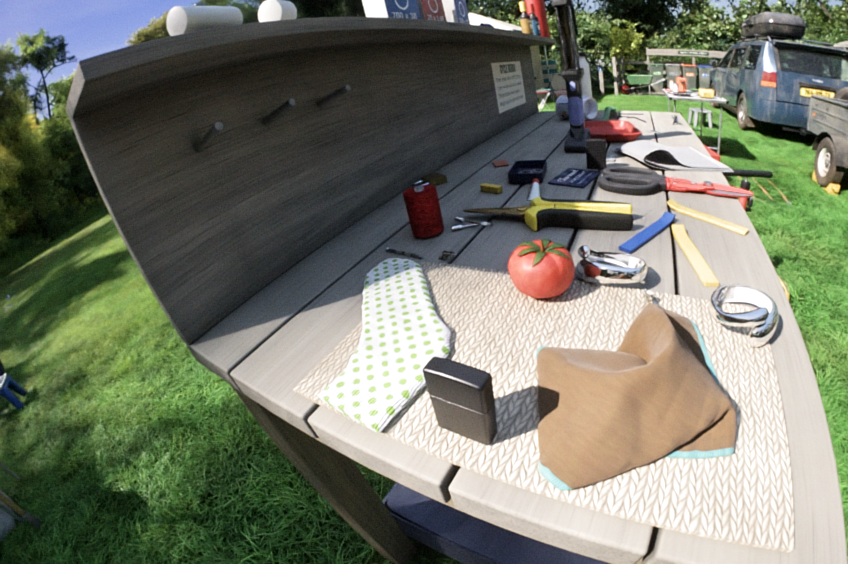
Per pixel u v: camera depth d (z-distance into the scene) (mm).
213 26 244
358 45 494
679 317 228
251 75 372
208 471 1163
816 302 1084
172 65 236
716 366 196
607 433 166
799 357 176
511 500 173
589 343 250
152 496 1053
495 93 958
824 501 100
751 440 146
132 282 3363
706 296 259
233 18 259
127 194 287
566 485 162
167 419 1440
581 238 389
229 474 1121
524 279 290
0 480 1128
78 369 2060
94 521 969
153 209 314
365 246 491
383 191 623
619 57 10281
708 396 161
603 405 175
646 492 149
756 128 3834
